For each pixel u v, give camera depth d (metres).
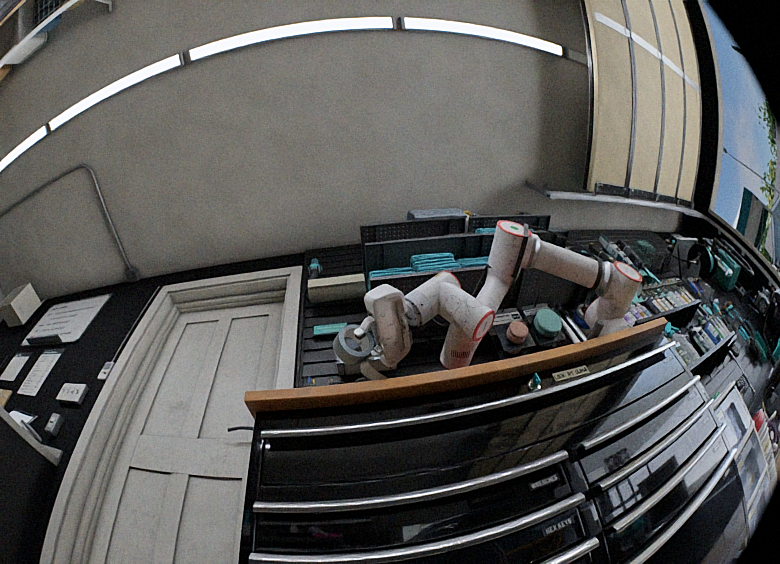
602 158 1.401
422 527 0.365
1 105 1.104
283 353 1.347
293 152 1.725
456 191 1.869
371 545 0.356
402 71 1.413
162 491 1.001
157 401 1.406
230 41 1.251
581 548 0.230
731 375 0.504
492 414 0.500
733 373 0.499
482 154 1.701
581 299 1.280
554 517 0.309
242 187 1.848
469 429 0.487
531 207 1.905
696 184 1.343
